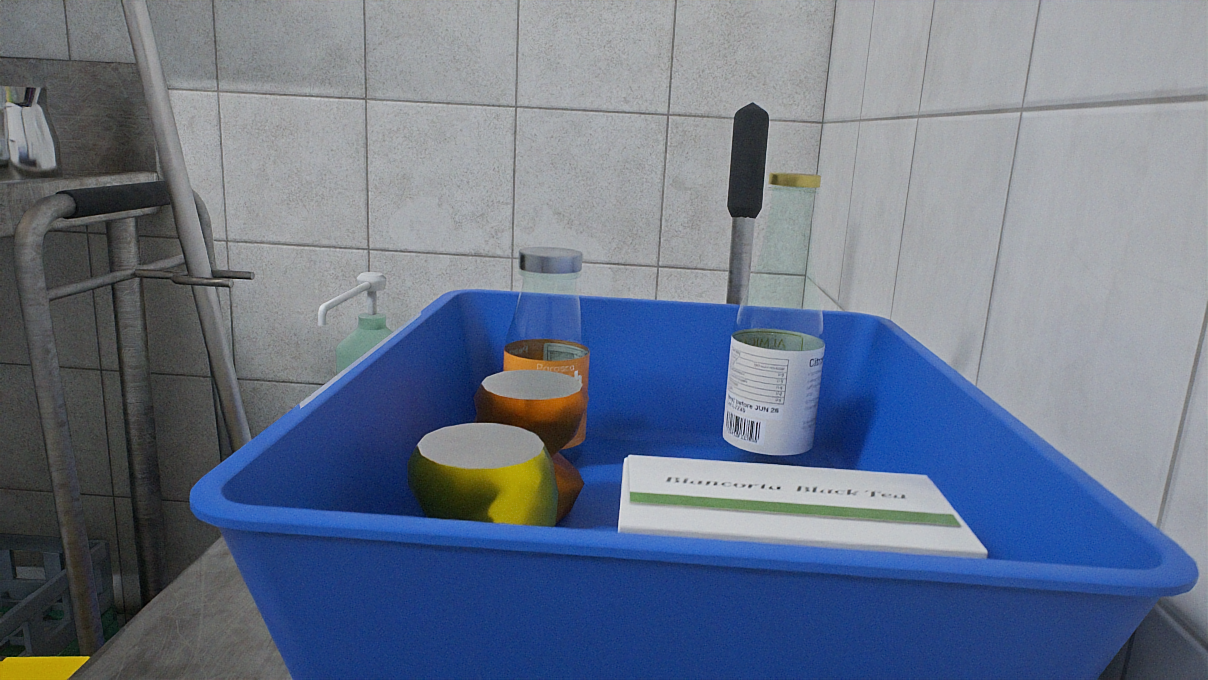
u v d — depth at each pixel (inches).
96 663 13.00
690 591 9.85
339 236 45.23
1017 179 19.54
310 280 45.91
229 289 46.29
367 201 44.69
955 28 24.27
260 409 47.91
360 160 44.18
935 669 10.16
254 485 11.20
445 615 10.28
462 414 21.72
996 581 9.25
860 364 22.66
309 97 43.54
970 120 22.67
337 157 44.21
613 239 44.45
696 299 44.98
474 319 23.30
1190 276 13.13
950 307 23.27
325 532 9.57
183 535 50.15
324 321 36.68
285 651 10.90
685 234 44.17
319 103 43.59
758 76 42.07
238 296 46.36
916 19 28.02
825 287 39.41
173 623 14.12
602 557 9.70
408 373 18.02
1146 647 13.64
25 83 43.48
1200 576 12.47
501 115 43.22
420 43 42.59
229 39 43.06
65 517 31.46
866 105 33.92
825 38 41.46
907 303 27.07
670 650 10.30
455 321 22.40
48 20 43.33
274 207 45.04
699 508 12.23
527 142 43.48
